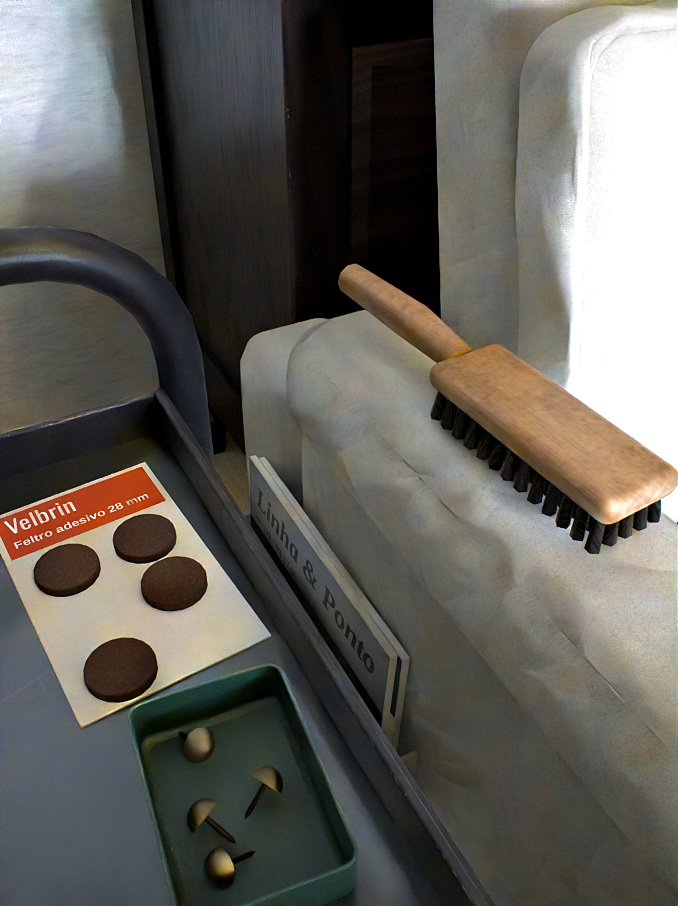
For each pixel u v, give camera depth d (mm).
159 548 377
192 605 357
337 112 639
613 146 405
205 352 1031
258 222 765
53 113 925
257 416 631
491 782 436
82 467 429
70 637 344
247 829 281
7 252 371
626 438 360
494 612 365
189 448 403
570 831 379
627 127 400
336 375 480
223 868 258
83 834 280
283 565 622
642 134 402
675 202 423
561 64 397
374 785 293
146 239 1059
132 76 942
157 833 259
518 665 356
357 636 526
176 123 895
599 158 409
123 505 405
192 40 781
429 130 681
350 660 548
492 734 422
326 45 605
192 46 785
